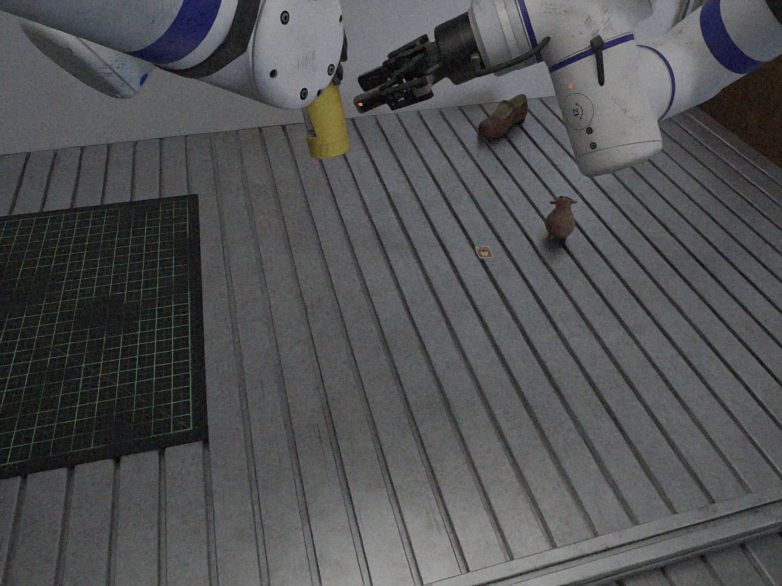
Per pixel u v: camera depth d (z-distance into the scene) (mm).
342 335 970
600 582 687
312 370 915
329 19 452
